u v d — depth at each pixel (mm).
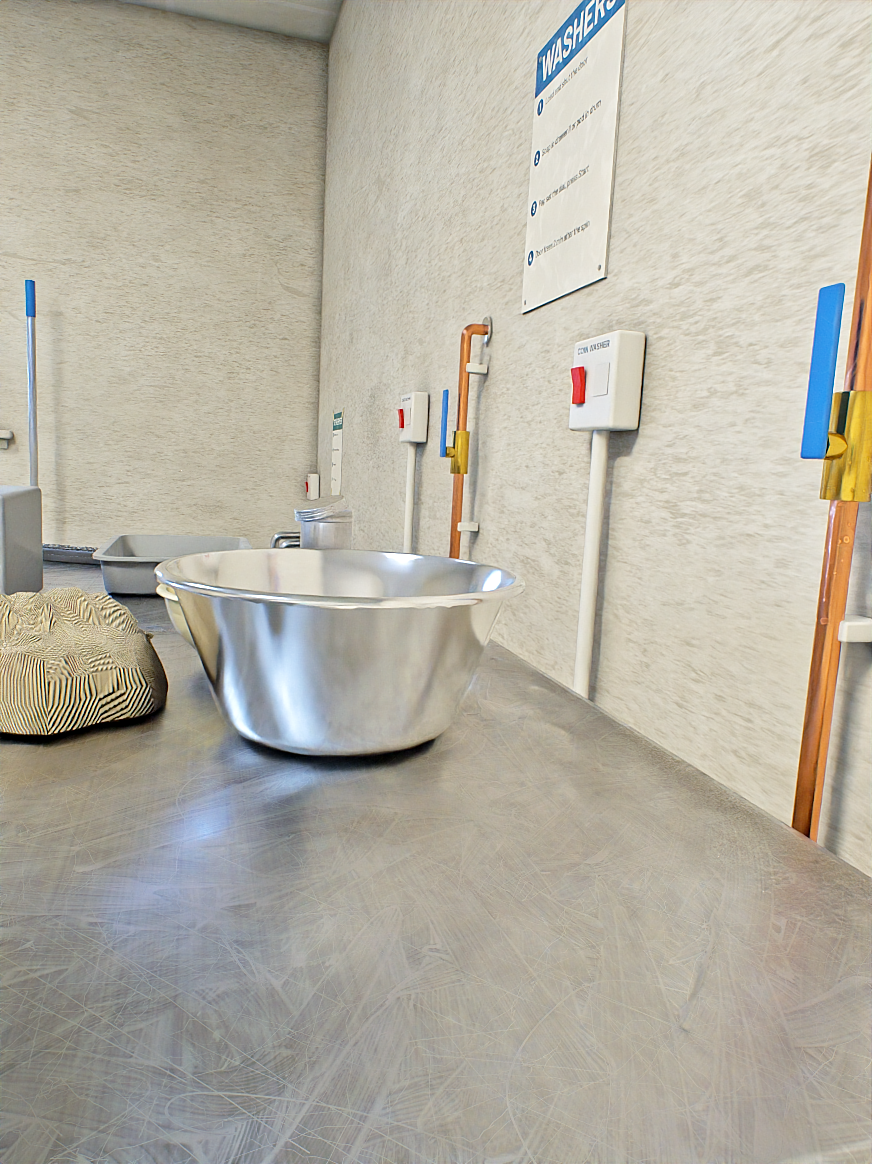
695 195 635
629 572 728
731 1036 253
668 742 665
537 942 298
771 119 551
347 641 424
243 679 450
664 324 676
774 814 542
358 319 1994
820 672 453
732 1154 209
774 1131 217
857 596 475
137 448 2520
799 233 524
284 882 332
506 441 1023
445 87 1294
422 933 300
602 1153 207
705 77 624
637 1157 206
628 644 728
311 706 443
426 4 1409
